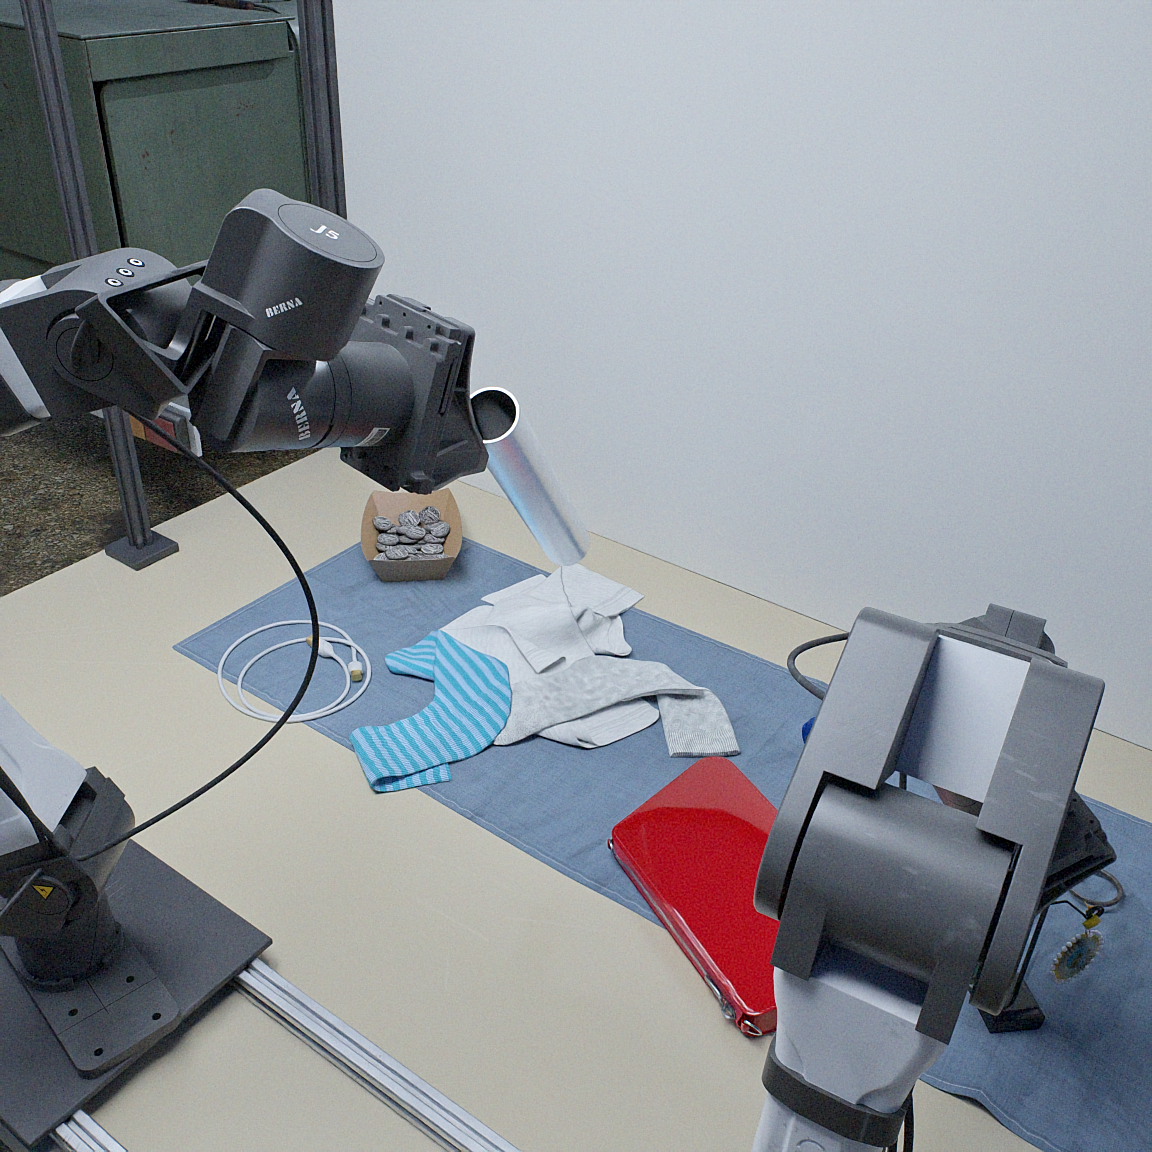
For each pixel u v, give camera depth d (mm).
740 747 1067
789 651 1206
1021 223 958
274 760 1025
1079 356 977
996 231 973
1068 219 936
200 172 2189
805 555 1231
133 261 540
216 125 2184
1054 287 964
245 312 513
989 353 1021
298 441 564
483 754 1043
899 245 1027
